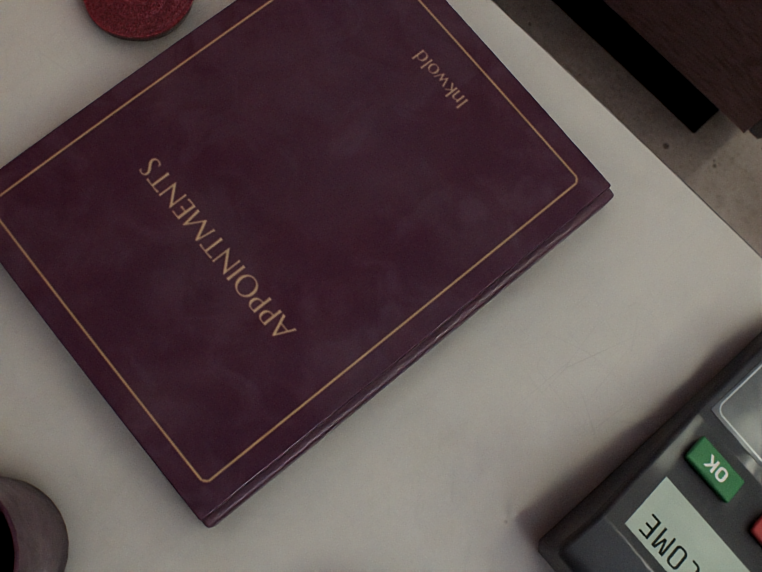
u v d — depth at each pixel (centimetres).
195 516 48.4
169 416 47.0
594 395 51.1
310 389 47.8
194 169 49.6
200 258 48.7
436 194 50.3
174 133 50.0
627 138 54.3
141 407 47.0
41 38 53.1
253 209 49.4
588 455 50.5
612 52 137.7
